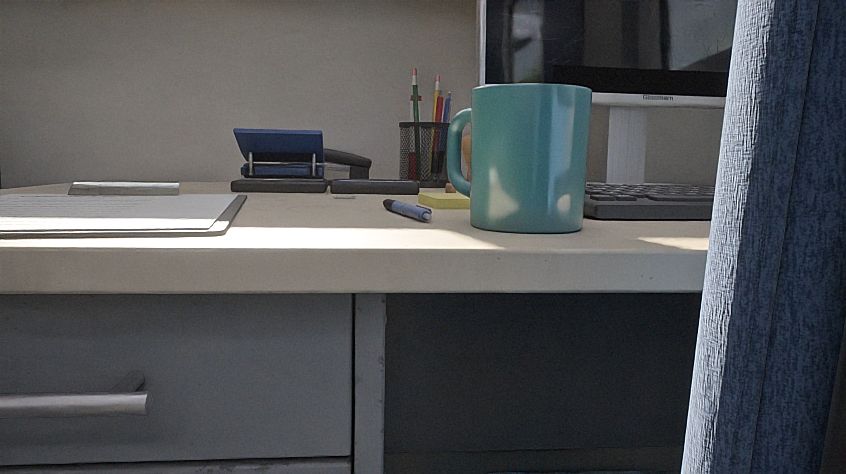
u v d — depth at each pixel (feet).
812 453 0.529
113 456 1.211
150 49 3.206
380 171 3.393
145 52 3.205
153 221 1.284
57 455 1.200
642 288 1.129
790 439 0.537
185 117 3.264
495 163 1.315
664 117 3.501
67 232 1.126
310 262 1.067
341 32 3.282
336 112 3.332
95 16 3.162
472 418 3.357
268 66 3.270
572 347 3.359
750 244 0.518
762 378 0.536
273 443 1.237
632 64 2.726
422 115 3.376
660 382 3.432
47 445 1.196
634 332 3.381
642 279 1.127
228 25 3.226
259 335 1.207
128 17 3.177
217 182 3.211
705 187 2.044
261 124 3.304
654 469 3.771
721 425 0.557
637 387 3.423
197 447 1.224
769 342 0.534
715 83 2.793
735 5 2.789
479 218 1.367
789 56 0.483
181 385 1.206
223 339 1.202
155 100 3.239
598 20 2.689
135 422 1.206
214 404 1.216
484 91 1.320
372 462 1.261
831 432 0.481
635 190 1.884
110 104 3.221
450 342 3.292
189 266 1.049
